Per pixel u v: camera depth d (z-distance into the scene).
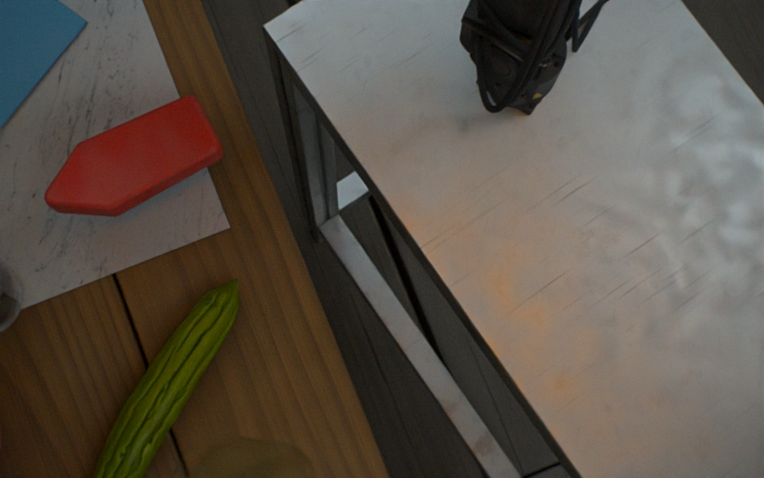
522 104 0.936
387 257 1.732
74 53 0.886
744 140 0.944
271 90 1.785
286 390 0.835
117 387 0.834
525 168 0.936
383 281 1.584
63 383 0.834
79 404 0.831
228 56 1.796
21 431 0.826
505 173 0.935
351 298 1.718
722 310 0.914
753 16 1.824
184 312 0.846
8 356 0.837
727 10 1.825
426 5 0.965
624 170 0.937
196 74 0.885
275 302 0.848
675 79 0.954
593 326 0.910
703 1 1.828
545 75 0.892
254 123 1.773
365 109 0.945
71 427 0.827
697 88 0.953
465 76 0.952
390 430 1.678
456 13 0.964
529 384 0.899
